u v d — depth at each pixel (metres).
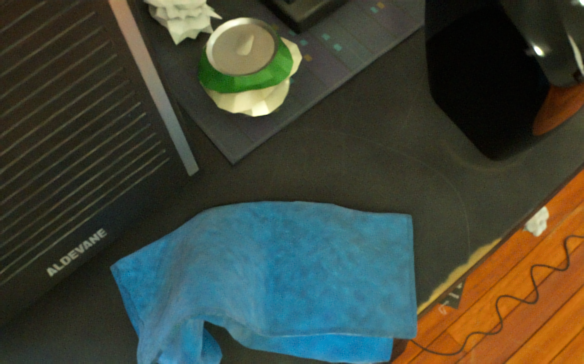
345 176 0.475
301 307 0.416
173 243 0.447
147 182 0.424
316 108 0.503
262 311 0.419
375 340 0.408
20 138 0.318
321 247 0.428
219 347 0.423
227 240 0.427
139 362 0.393
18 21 0.266
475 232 0.447
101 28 0.302
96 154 0.369
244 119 0.501
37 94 0.304
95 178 0.382
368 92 0.505
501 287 1.183
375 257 0.434
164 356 0.414
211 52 0.477
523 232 1.226
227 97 0.478
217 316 0.385
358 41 0.524
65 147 0.346
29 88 0.299
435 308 1.178
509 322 1.152
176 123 0.397
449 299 1.181
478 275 1.197
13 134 0.313
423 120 0.490
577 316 1.143
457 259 0.439
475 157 0.472
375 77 0.511
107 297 0.450
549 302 1.161
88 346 0.435
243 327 0.400
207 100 0.512
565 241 1.205
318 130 0.494
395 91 0.503
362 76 0.512
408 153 0.478
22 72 0.290
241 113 0.503
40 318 0.447
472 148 0.476
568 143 0.470
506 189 0.459
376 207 0.462
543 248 1.208
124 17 0.306
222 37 0.482
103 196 0.400
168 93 0.374
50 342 0.438
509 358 1.126
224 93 0.475
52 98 0.314
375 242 0.438
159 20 0.536
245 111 0.489
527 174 0.462
